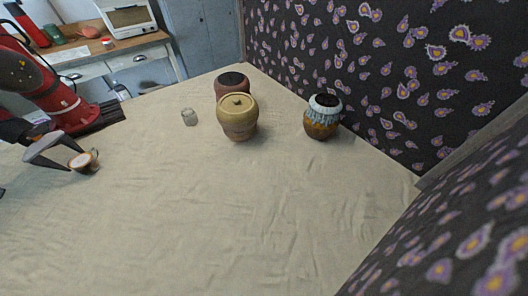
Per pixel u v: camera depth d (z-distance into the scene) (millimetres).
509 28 413
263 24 1047
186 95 1103
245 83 867
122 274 532
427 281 221
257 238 591
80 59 1232
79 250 572
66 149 837
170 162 786
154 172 754
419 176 730
